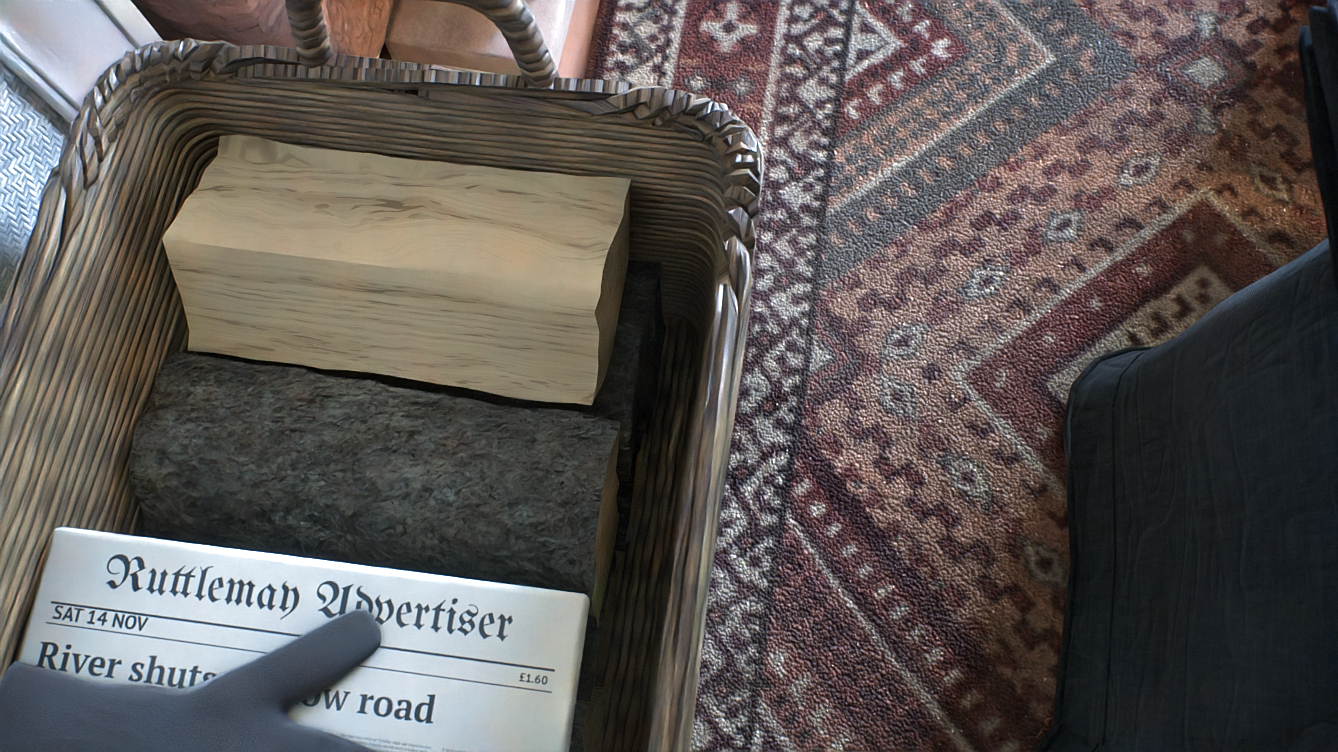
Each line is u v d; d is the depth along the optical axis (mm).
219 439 507
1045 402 673
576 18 785
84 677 445
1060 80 754
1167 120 742
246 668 436
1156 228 714
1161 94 749
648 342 602
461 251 490
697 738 606
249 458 510
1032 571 637
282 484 505
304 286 508
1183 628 498
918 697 613
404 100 484
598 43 769
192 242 502
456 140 511
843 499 652
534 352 513
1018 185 726
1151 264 705
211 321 534
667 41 769
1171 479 539
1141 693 527
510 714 431
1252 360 470
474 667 437
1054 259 706
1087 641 598
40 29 493
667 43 768
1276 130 738
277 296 515
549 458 494
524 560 494
